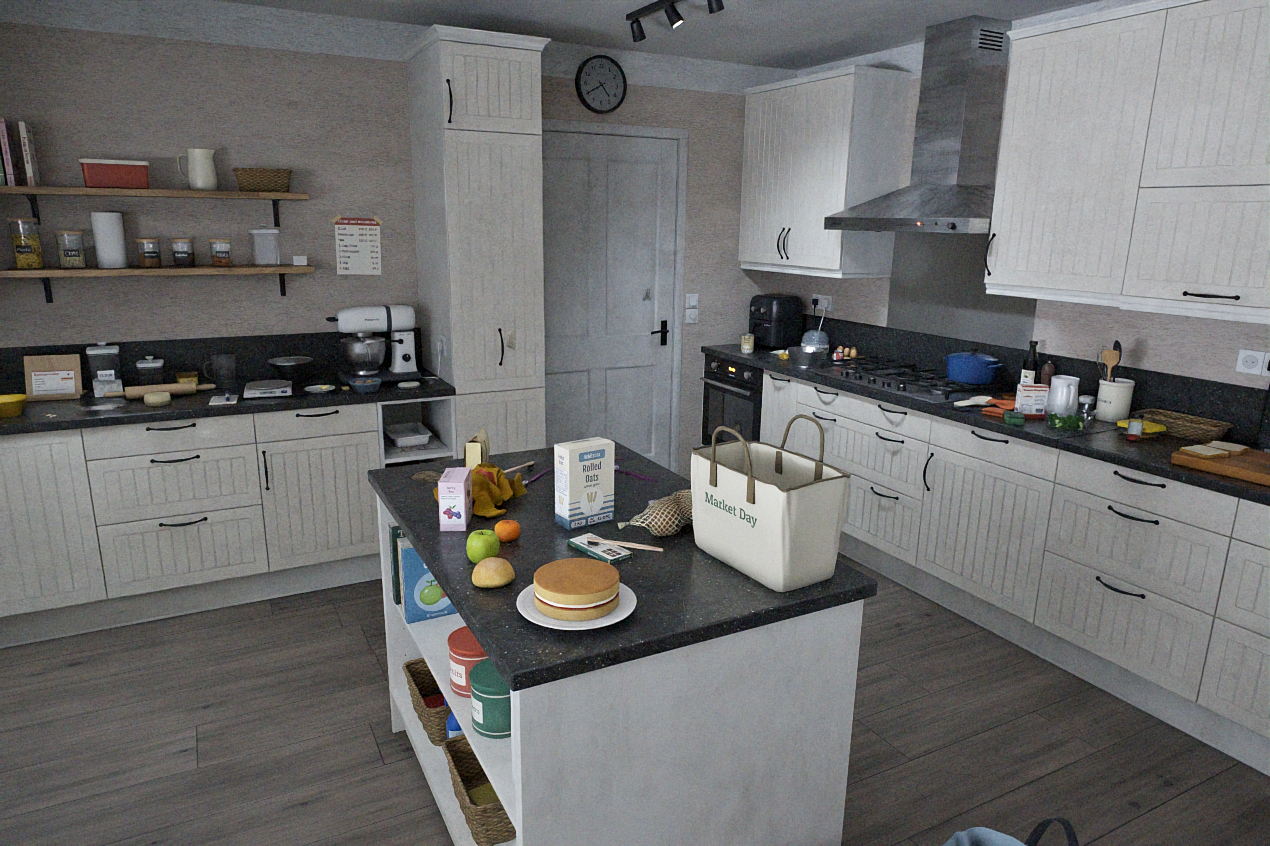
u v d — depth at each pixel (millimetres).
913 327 4335
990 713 2876
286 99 3706
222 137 3623
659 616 1617
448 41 3410
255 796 2415
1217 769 2597
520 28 3932
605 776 1581
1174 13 2724
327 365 4035
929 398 3622
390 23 3836
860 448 3937
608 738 1563
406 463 4248
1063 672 3146
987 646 3331
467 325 3721
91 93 3372
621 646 1505
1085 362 3500
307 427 3495
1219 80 2628
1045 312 3657
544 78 4231
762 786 1795
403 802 2400
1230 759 2647
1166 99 2774
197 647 3236
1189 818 2381
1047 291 3255
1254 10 2524
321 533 3624
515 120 3613
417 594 2362
